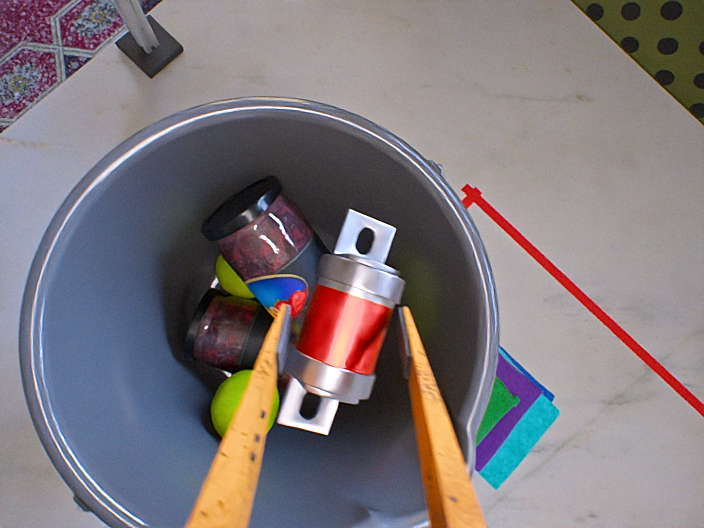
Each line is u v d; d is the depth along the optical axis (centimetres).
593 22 65.0
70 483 28.6
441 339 38.6
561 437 57.3
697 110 63.9
